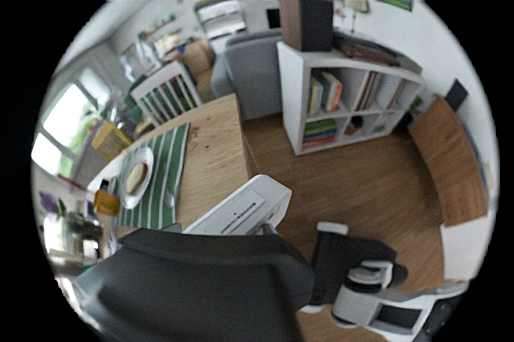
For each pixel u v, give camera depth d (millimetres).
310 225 873
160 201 257
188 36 1639
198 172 271
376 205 830
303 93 551
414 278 444
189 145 308
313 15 246
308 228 867
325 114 736
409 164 881
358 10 573
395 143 994
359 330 394
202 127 325
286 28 381
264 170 1082
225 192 245
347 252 618
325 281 557
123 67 1342
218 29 1733
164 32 1253
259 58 634
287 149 1127
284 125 1213
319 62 401
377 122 887
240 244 57
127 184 273
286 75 649
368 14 506
